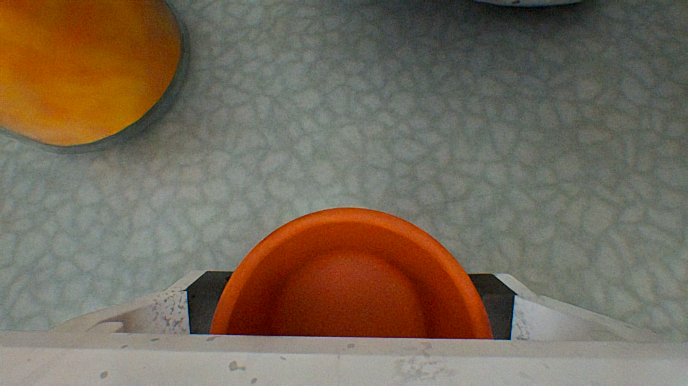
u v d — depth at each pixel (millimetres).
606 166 116
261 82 134
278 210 118
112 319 64
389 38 136
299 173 122
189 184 123
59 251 118
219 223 118
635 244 108
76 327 60
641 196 112
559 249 109
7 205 124
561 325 67
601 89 125
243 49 139
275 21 142
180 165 125
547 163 118
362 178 120
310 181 121
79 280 115
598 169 116
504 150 120
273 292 95
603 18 134
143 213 121
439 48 134
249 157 125
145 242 117
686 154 116
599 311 103
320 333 100
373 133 125
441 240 112
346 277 105
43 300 114
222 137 128
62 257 118
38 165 129
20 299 114
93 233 119
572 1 122
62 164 128
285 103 130
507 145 120
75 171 127
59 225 121
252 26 142
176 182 123
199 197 121
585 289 105
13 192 126
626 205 112
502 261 109
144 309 70
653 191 113
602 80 126
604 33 131
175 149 127
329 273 105
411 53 134
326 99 130
